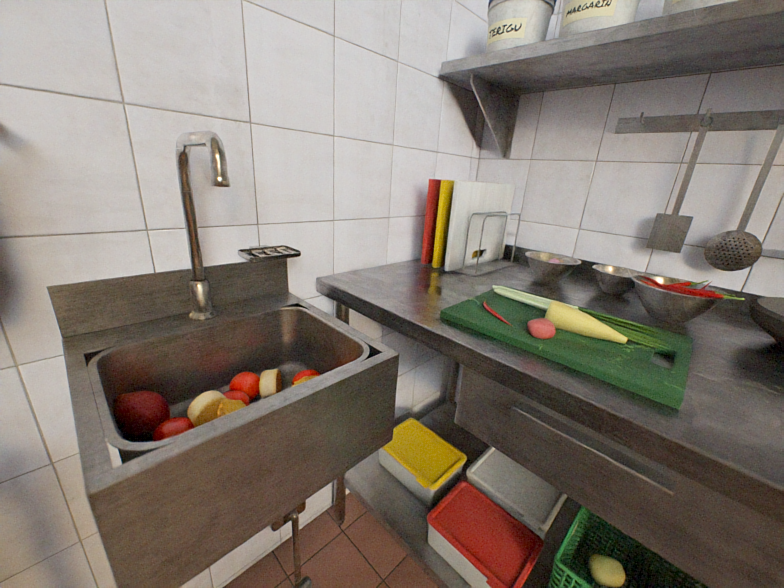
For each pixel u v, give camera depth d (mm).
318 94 746
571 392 452
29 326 524
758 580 365
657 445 391
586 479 478
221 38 593
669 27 614
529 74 907
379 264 1034
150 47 532
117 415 519
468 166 1215
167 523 364
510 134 1146
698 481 370
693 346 615
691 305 667
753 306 642
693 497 392
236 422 399
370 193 930
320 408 480
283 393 456
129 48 515
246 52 627
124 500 326
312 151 774
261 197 721
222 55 601
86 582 690
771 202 766
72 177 511
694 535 398
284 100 698
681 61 745
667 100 855
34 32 448
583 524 900
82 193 524
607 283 876
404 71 895
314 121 757
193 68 577
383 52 833
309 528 1127
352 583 985
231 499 415
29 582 620
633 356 530
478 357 547
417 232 1118
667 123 860
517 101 1108
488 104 1027
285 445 453
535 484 987
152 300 626
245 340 689
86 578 688
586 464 474
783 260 770
